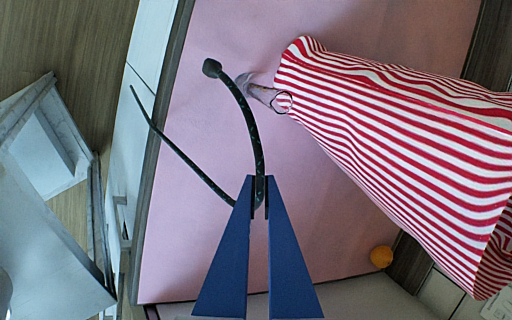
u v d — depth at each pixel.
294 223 0.540
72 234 1.272
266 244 0.529
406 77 0.289
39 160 0.884
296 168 0.495
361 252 0.677
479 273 0.357
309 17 0.404
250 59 0.391
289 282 0.125
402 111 0.270
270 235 0.151
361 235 0.646
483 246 0.209
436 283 0.646
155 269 0.447
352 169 0.373
